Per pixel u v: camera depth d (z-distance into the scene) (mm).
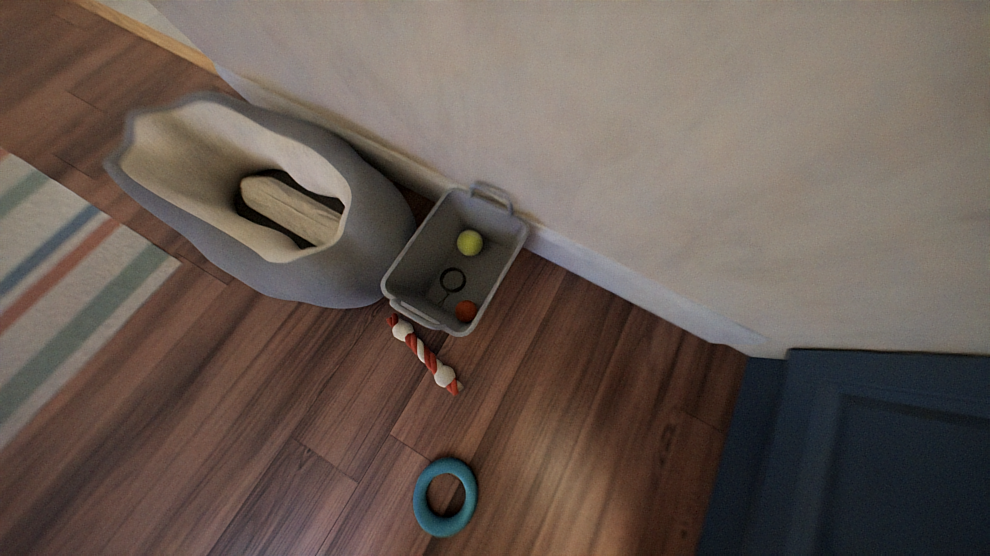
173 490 457
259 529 443
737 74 160
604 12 166
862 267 233
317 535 442
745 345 500
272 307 550
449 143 391
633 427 496
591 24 175
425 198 630
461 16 213
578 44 189
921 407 269
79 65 734
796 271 275
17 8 796
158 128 456
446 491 462
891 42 123
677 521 455
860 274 240
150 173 447
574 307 560
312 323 542
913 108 137
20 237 583
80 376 506
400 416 495
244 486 460
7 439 472
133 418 487
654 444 488
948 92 127
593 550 442
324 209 561
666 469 477
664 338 544
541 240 511
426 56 268
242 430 484
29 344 519
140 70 732
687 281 400
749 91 164
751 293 347
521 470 473
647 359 531
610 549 442
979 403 236
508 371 521
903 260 209
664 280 433
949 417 249
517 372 521
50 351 516
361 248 408
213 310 546
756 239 264
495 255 585
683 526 453
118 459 469
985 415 233
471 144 365
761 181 210
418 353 493
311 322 542
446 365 522
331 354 525
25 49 748
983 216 161
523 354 531
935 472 239
